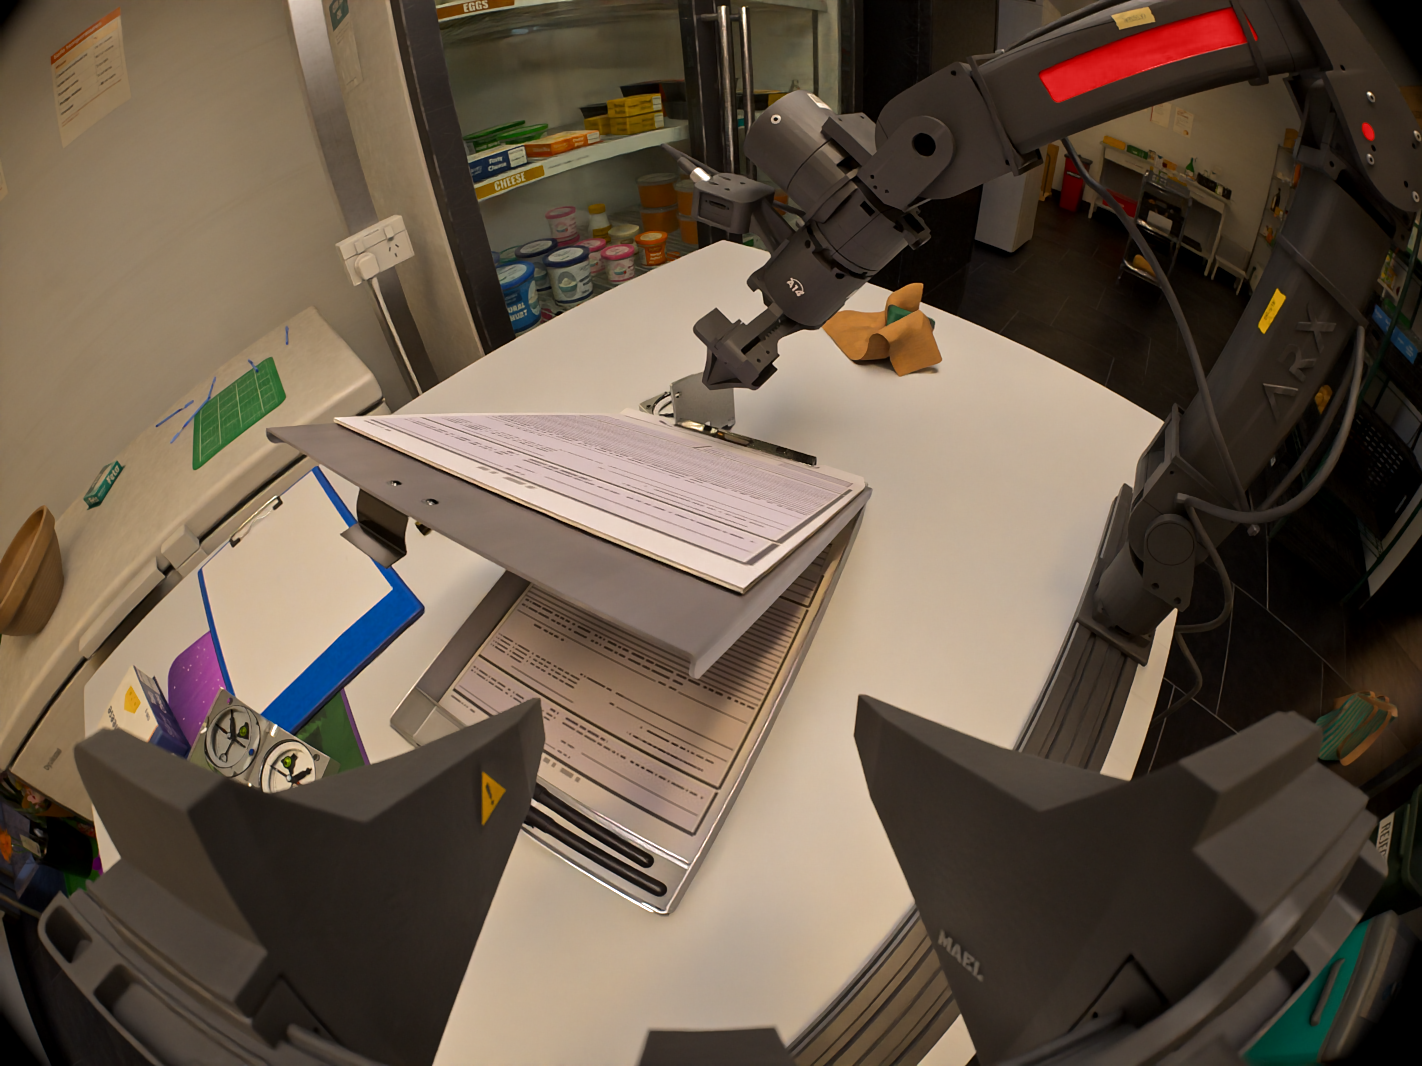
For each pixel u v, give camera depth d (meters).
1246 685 0.990
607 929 0.247
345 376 0.730
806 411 0.535
